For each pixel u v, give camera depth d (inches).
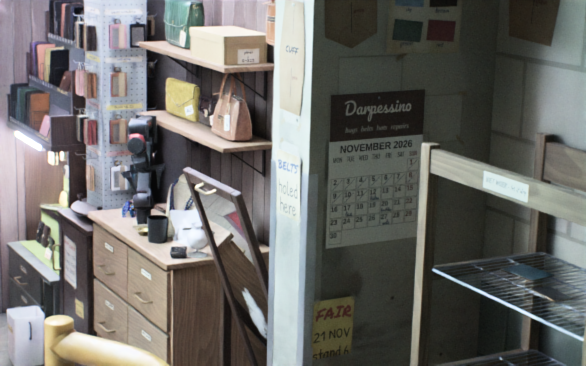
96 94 209.81
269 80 181.51
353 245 130.35
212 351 183.22
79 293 216.39
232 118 180.19
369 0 124.59
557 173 124.63
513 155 133.34
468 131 134.76
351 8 123.73
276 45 129.08
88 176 213.35
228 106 181.13
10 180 249.82
